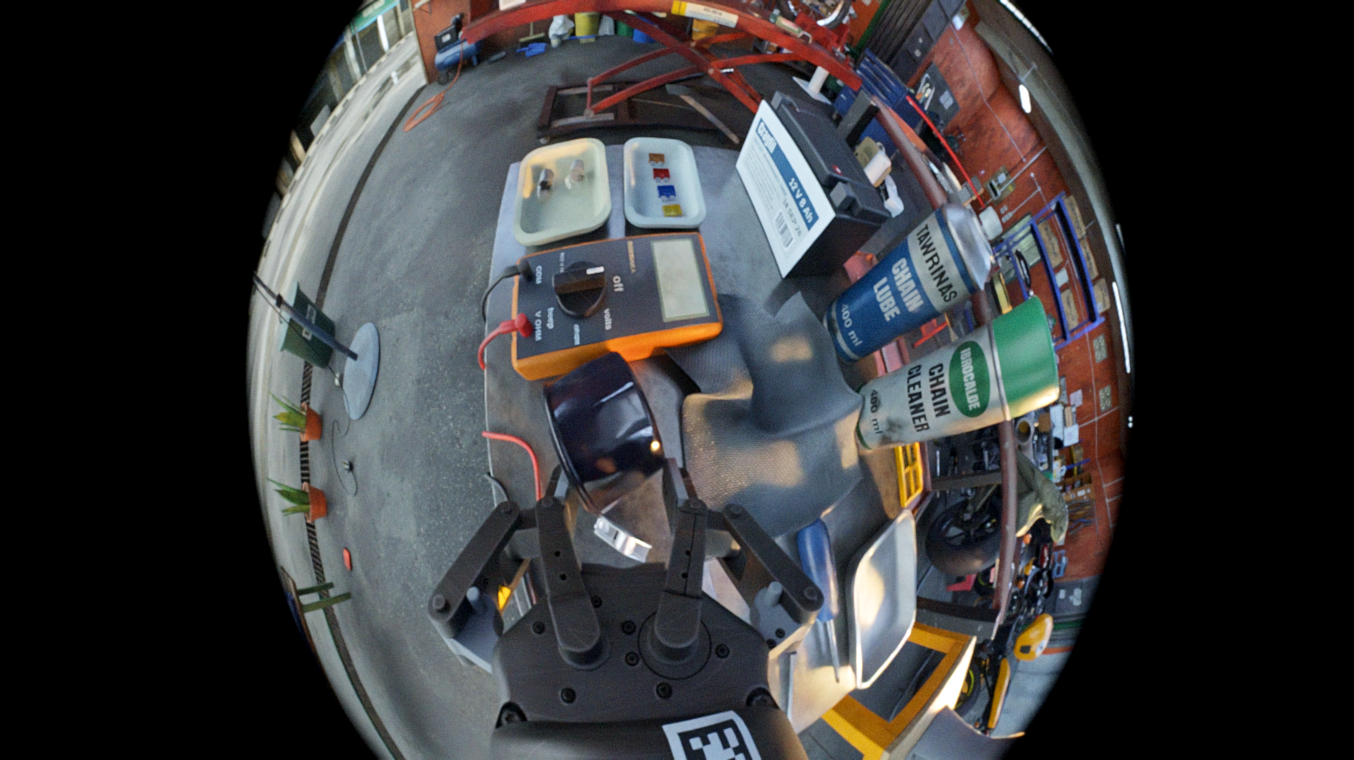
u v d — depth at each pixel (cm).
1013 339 7.3
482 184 87.7
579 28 133.4
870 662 16.8
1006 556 9.1
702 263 19.4
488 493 64.6
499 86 107.9
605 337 16.3
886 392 19.5
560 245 20.7
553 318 15.7
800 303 24.6
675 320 17.8
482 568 5.6
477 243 81.4
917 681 77.4
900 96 115.5
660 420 19.5
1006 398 8.0
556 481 11.7
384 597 32.3
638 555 16.4
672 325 17.6
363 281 56.5
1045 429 9.8
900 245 15.9
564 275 14.8
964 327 188.0
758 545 9.2
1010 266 279.4
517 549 8.2
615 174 24.1
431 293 71.2
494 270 18.6
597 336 16.2
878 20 125.6
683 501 11.7
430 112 87.7
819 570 17.0
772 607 7.3
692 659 5.1
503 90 107.3
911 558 19.5
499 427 16.2
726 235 25.3
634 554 16.2
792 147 19.3
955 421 12.6
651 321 17.3
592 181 22.6
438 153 84.1
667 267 18.5
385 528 43.3
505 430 16.3
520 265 14.6
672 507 12.2
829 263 24.9
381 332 58.9
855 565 18.6
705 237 24.6
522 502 15.4
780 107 18.8
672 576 7.1
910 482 47.0
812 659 17.0
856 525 21.4
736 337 21.2
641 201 23.4
